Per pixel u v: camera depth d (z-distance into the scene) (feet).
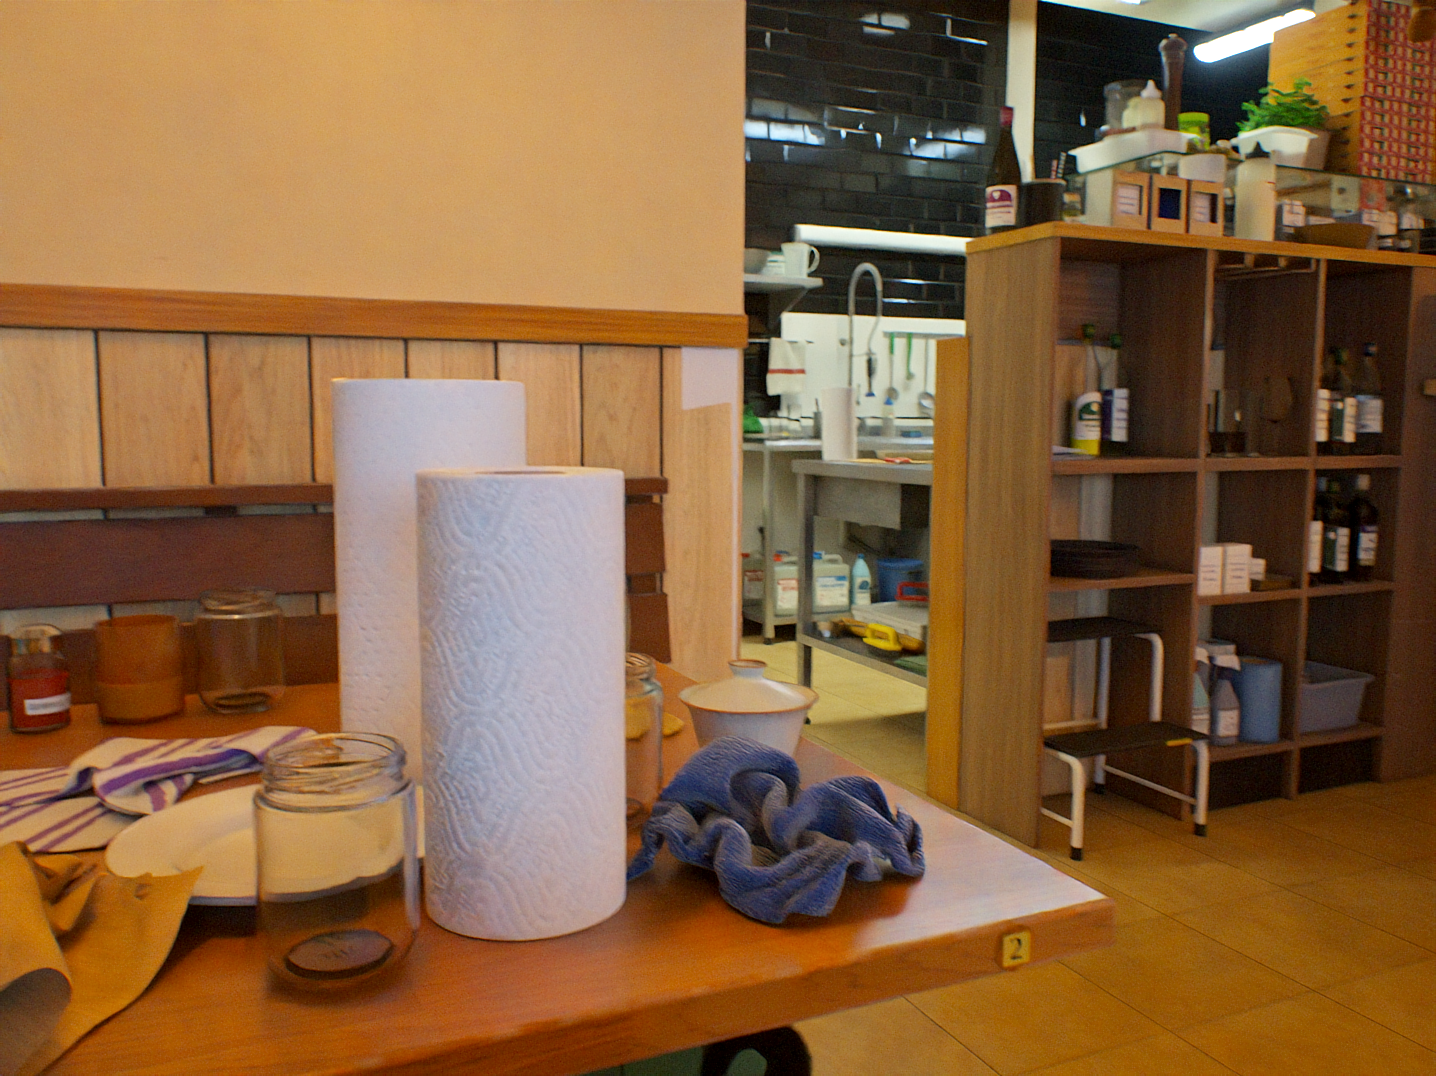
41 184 4.496
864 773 2.753
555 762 1.853
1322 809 9.769
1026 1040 6.129
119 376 4.669
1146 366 9.630
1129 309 9.778
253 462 4.905
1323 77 11.596
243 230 4.804
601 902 1.935
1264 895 8.002
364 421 2.476
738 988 1.738
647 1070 4.420
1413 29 10.483
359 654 2.544
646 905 2.005
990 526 9.173
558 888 1.876
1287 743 9.893
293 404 4.949
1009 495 8.946
